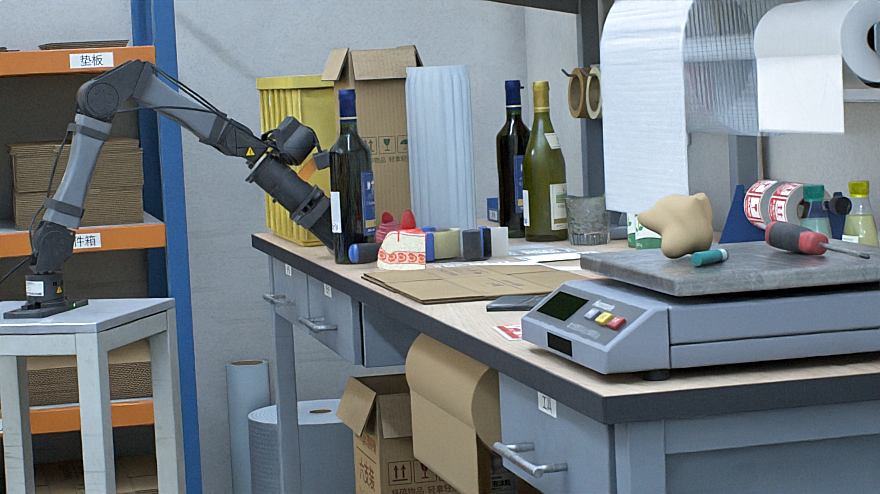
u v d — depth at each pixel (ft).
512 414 7.842
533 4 14.221
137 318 11.180
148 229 14.011
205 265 15.927
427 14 16.204
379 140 11.953
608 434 6.685
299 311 12.787
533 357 7.315
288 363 13.938
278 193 11.648
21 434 11.916
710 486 6.741
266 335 16.082
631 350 6.578
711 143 12.506
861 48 8.808
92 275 15.724
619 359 6.570
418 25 16.193
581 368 6.991
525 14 16.375
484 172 16.409
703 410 6.459
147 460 15.444
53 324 10.702
